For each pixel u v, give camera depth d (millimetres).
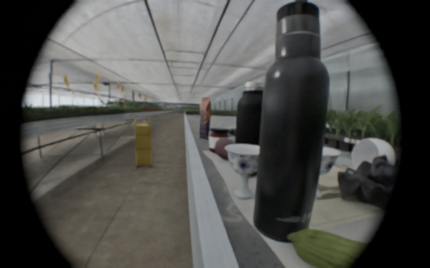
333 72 4373
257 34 3690
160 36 3974
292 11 144
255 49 4660
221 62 6170
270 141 164
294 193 155
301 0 139
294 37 146
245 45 4402
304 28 142
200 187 239
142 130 2700
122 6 2593
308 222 167
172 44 4497
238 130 351
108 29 3445
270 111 163
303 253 133
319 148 152
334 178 340
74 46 4238
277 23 161
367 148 379
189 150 456
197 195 216
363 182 206
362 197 224
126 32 3672
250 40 4054
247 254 151
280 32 157
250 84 335
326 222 194
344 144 618
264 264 139
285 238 163
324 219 200
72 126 1741
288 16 147
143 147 2936
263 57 5336
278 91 153
